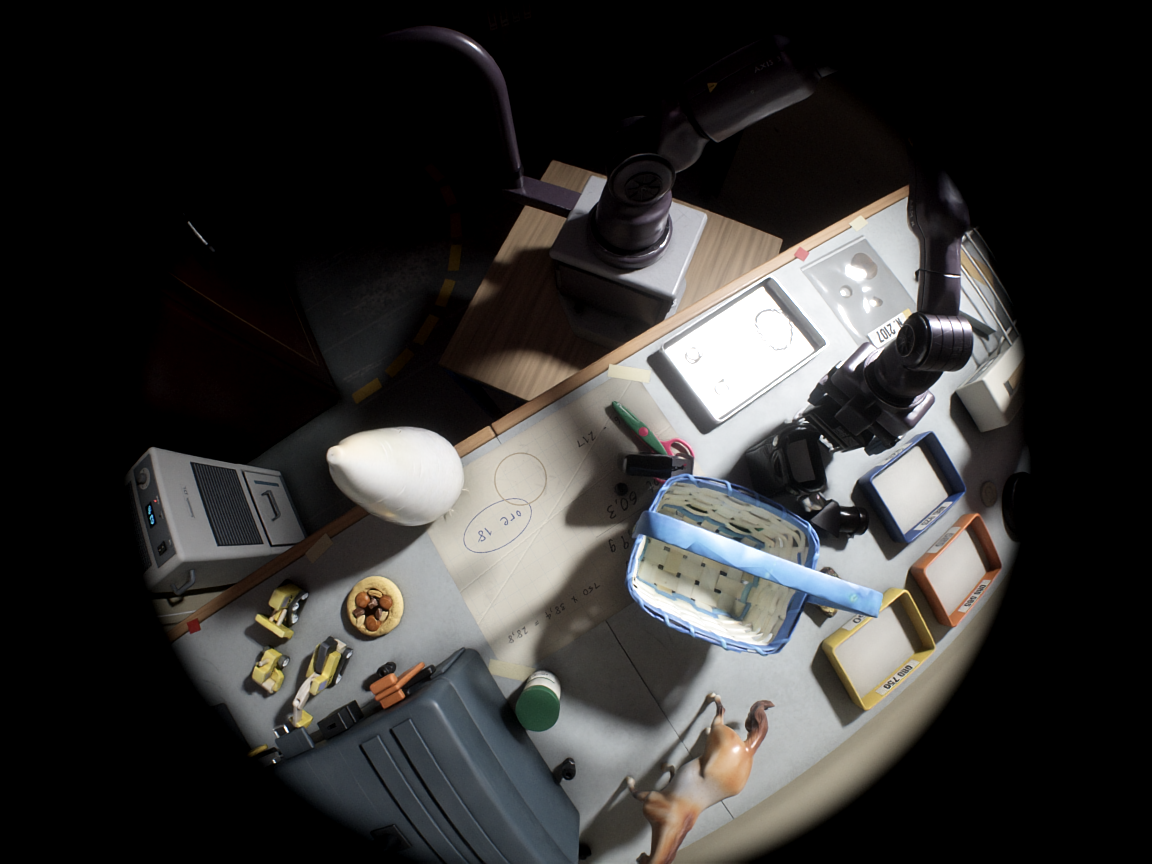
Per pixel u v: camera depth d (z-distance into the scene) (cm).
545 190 62.4
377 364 154.2
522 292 78.1
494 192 168.7
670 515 51.7
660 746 46.6
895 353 33.2
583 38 160.0
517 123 176.8
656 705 47.6
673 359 55.9
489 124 177.3
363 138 179.1
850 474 52.5
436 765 32.6
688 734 46.8
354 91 181.0
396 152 175.9
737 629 42.9
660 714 47.4
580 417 55.0
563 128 175.3
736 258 78.5
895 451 52.1
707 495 44.9
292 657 49.6
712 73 35.1
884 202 61.2
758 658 48.3
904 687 46.5
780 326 56.5
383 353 155.1
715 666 48.3
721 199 154.8
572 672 48.7
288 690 48.7
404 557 52.0
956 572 48.7
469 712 38.4
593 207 58.7
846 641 47.7
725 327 56.7
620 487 53.0
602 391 55.7
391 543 52.4
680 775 37.3
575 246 60.1
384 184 172.1
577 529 52.1
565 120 176.3
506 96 47.1
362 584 50.0
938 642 47.4
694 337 56.5
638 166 42.9
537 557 51.6
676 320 57.5
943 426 53.3
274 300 130.5
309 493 145.0
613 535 51.9
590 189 62.1
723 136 39.3
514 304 77.7
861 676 46.7
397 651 49.7
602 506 52.6
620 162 43.1
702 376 55.3
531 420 55.2
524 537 52.1
